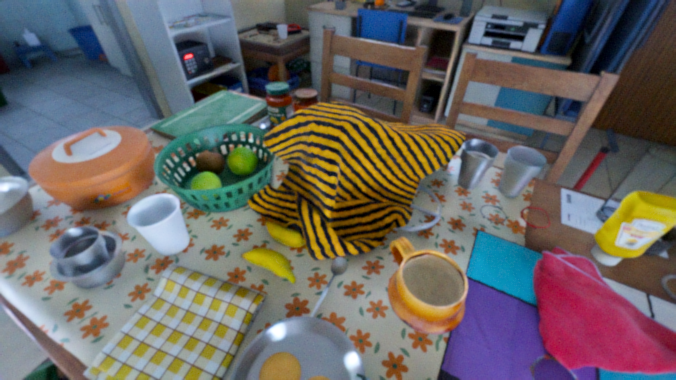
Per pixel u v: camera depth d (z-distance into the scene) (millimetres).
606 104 2267
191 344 413
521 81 943
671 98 2063
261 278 499
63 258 460
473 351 415
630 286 496
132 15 1897
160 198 521
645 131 2243
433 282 487
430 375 393
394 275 471
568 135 962
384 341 425
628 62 2067
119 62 2954
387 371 396
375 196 620
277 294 478
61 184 541
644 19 1454
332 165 507
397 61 1079
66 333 426
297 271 511
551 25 1786
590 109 895
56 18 3615
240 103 943
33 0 3392
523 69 925
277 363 393
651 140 2257
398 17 1923
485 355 411
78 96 2750
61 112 2509
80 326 434
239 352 411
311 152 532
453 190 675
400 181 645
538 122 980
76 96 2749
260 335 410
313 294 479
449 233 579
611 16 1492
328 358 406
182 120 856
